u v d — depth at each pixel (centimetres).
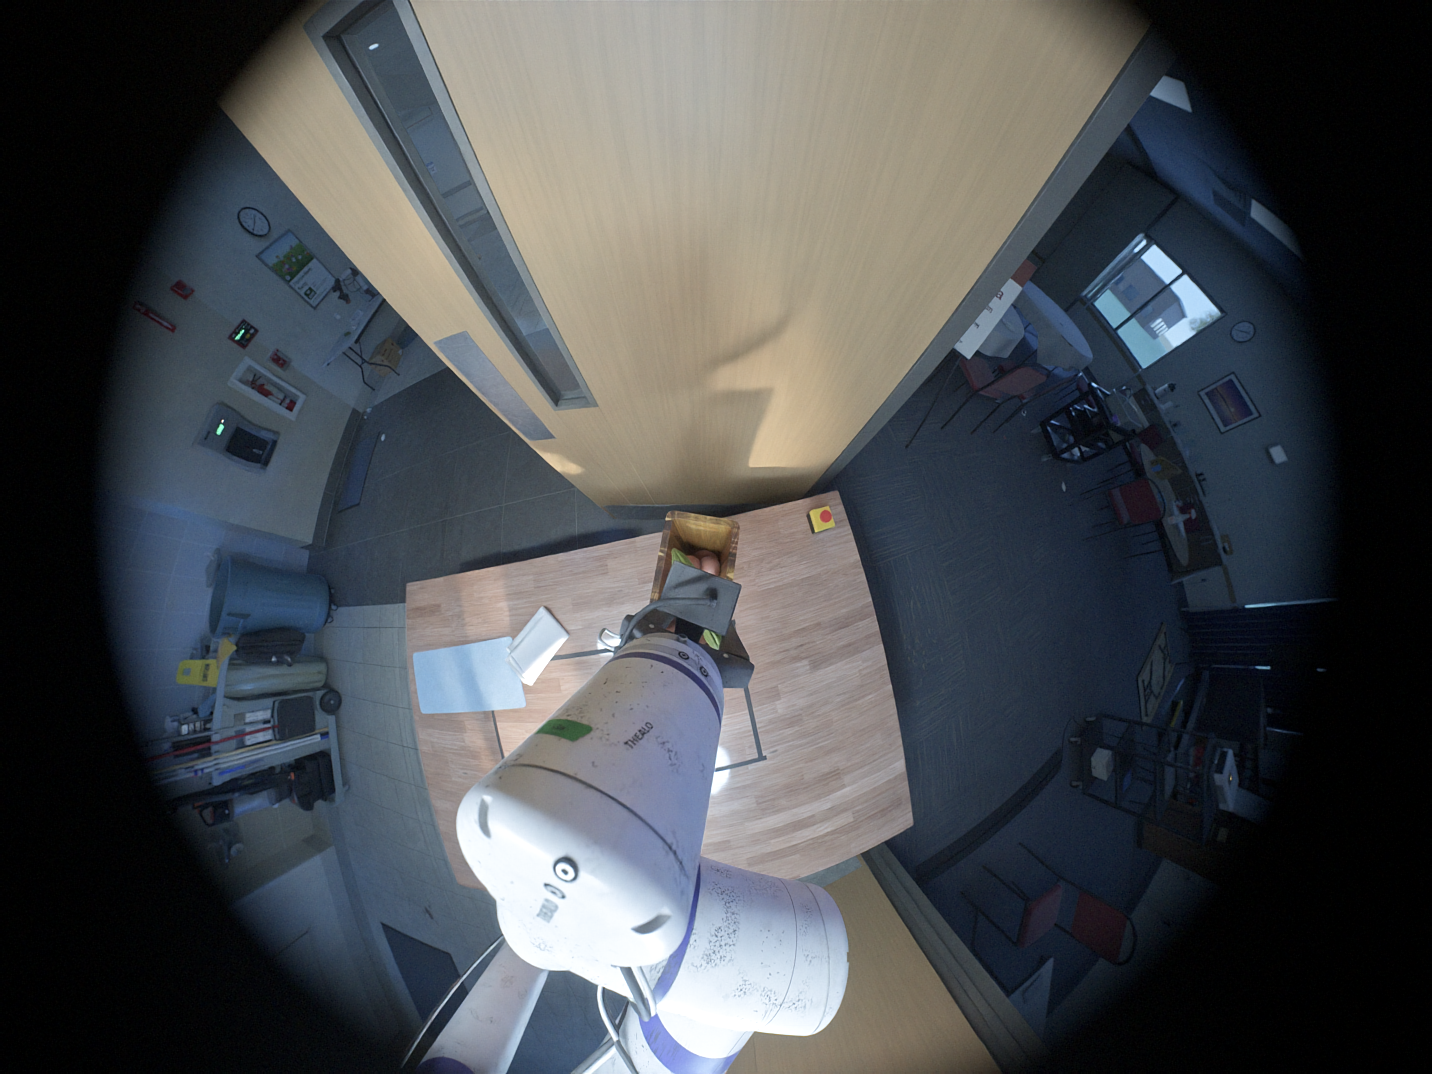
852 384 56.4
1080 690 112.9
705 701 14.4
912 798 103.7
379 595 131.3
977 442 190.4
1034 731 108.2
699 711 13.1
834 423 71.5
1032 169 11.4
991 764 104.8
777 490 120.4
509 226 22.5
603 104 13.1
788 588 82.6
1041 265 290.7
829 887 68.4
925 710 123.9
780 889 9.8
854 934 41.8
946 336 44.8
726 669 23.6
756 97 13.5
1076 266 216.0
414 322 29.9
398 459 171.5
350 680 103.4
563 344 43.4
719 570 71.7
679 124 16.0
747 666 24.8
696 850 6.5
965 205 18.9
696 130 16.7
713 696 15.6
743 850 53.4
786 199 23.8
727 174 21.3
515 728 63.5
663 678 13.9
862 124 14.4
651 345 46.7
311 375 120.9
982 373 156.0
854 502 168.0
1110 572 148.5
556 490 165.6
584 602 79.2
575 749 7.5
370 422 187.3
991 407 207.1
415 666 65.1
